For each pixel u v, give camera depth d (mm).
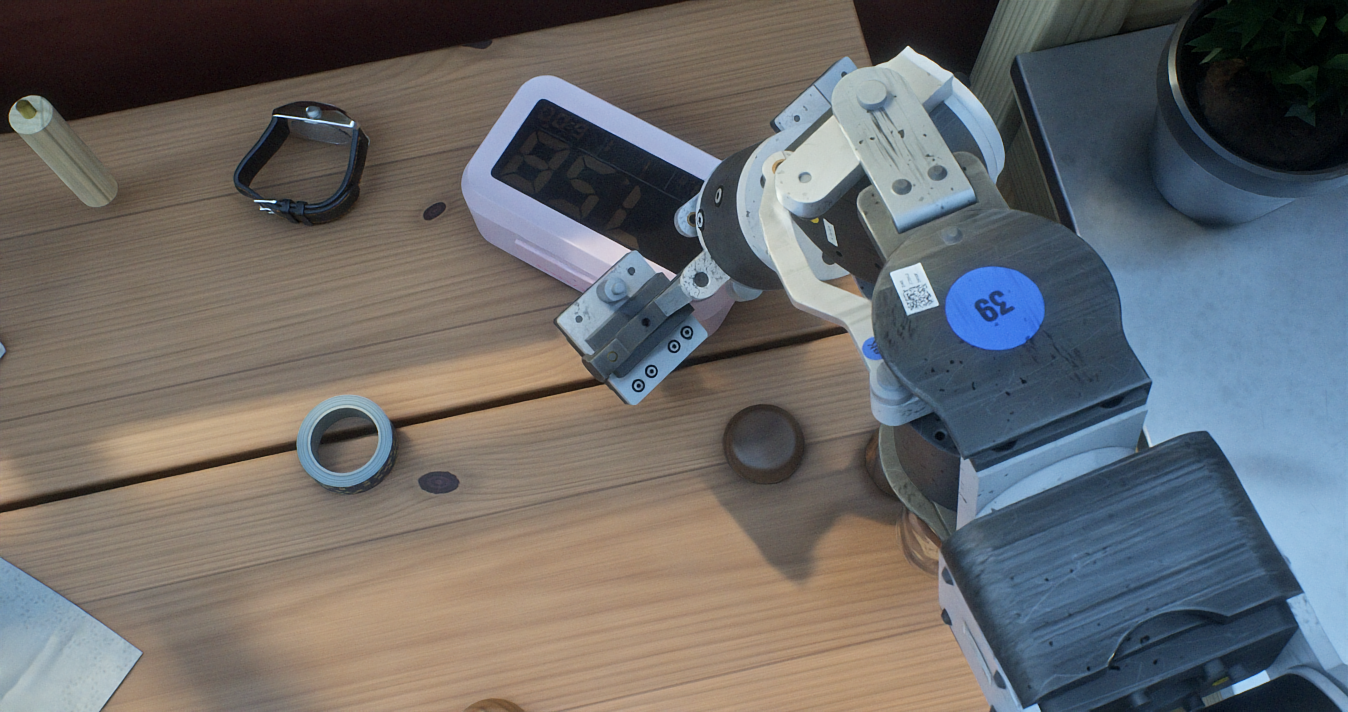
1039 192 777
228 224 676
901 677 607
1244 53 594
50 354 655
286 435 642
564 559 624
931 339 382
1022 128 782
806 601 617
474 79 700
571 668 609
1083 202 678
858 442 640
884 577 621
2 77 696
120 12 672
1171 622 353
